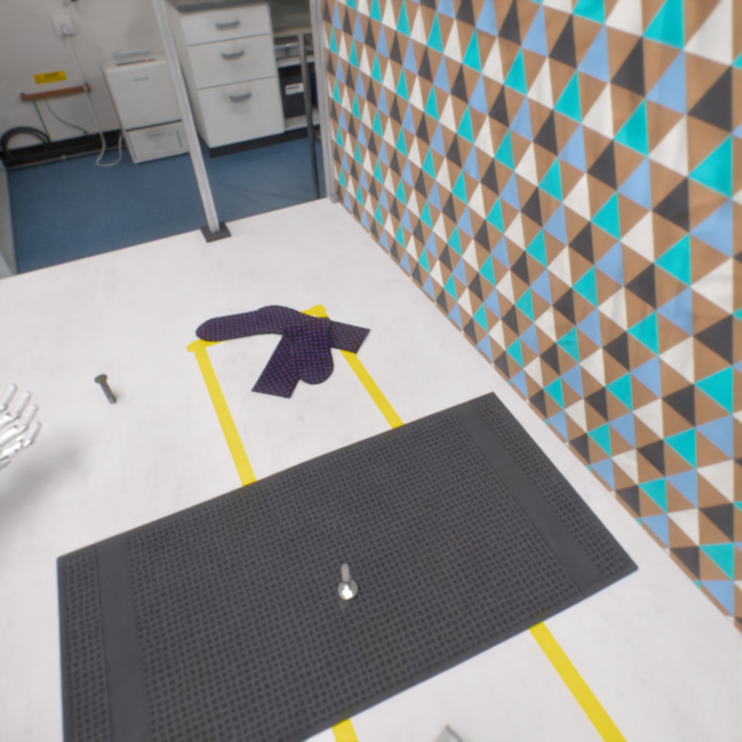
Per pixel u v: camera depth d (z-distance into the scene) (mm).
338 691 627
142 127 3266
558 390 846
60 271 1221
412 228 1108
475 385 970
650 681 636
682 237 567
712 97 493
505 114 747
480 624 679
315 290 1167
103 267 1231
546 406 889
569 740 596
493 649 661
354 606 695
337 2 1079
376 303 1135
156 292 1165
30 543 760
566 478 832
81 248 2594
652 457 711
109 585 715
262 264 1237
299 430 899
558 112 661
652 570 730
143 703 619
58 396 955
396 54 946
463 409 926
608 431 772
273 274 1209
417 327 1081
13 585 718
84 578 721
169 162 3246
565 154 673
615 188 622
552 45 636
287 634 671
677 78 516
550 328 813
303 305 1131
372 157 1167
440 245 1028
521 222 792
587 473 839
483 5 716
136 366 1006
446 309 1091
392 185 1125
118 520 785
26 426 741
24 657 656
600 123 612
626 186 608
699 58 492
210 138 3141
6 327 1086
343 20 1081
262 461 856
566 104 646
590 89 609
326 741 596
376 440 881
